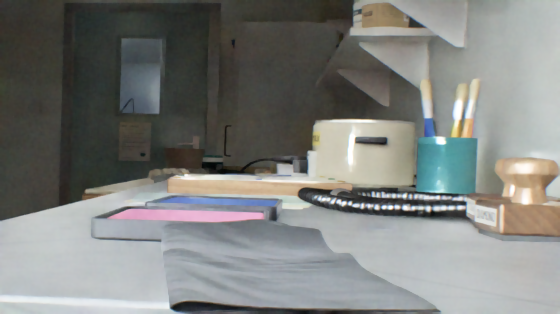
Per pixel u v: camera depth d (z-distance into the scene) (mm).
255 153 4586
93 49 5412
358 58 2234
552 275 396
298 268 385
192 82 5341
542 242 554
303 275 363
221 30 5313
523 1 1178
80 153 5435
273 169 2079
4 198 5501
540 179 567
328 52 4530
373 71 2503
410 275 385
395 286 336
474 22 1463
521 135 1165
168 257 392
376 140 1271
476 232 619
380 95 2502
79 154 5436
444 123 1688
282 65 4560
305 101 4549
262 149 4581
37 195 5474
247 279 343
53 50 5443
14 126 5484
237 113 4594
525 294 338
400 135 1306
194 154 2931
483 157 1369
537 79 1103
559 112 1014
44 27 5447
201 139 5341
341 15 3041
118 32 5391
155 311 301
